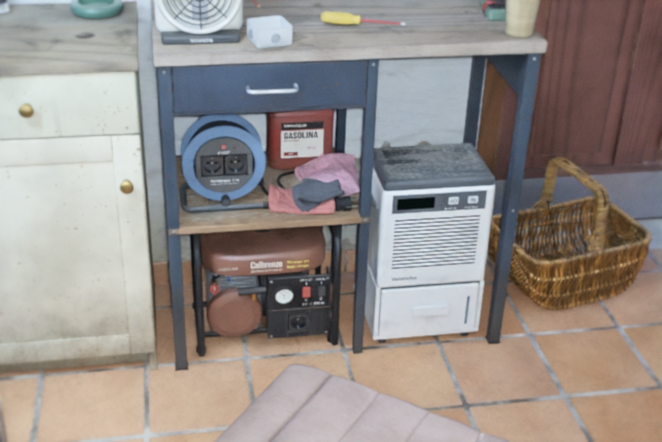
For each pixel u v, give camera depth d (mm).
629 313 2809
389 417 1641
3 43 2145
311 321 2585
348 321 2736
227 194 2404
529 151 3054
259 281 2633
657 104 3055
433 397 2468
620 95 3017
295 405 1669
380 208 2428
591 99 2997
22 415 2369
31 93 2085
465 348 2645
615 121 3060
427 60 2662
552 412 2433
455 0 2470
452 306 2600
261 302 2585
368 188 2356
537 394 2490
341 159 2602
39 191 2207
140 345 2458
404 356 2608
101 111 2132
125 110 2140
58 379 2487
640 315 2802
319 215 2393
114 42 2171
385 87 2680
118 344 2445
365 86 2214
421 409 1669
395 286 2539
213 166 2372
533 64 2265
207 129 2310
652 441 2354
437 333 2644
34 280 2319
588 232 3057
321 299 2555
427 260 2513
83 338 2419
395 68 2657
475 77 2661
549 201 2936
